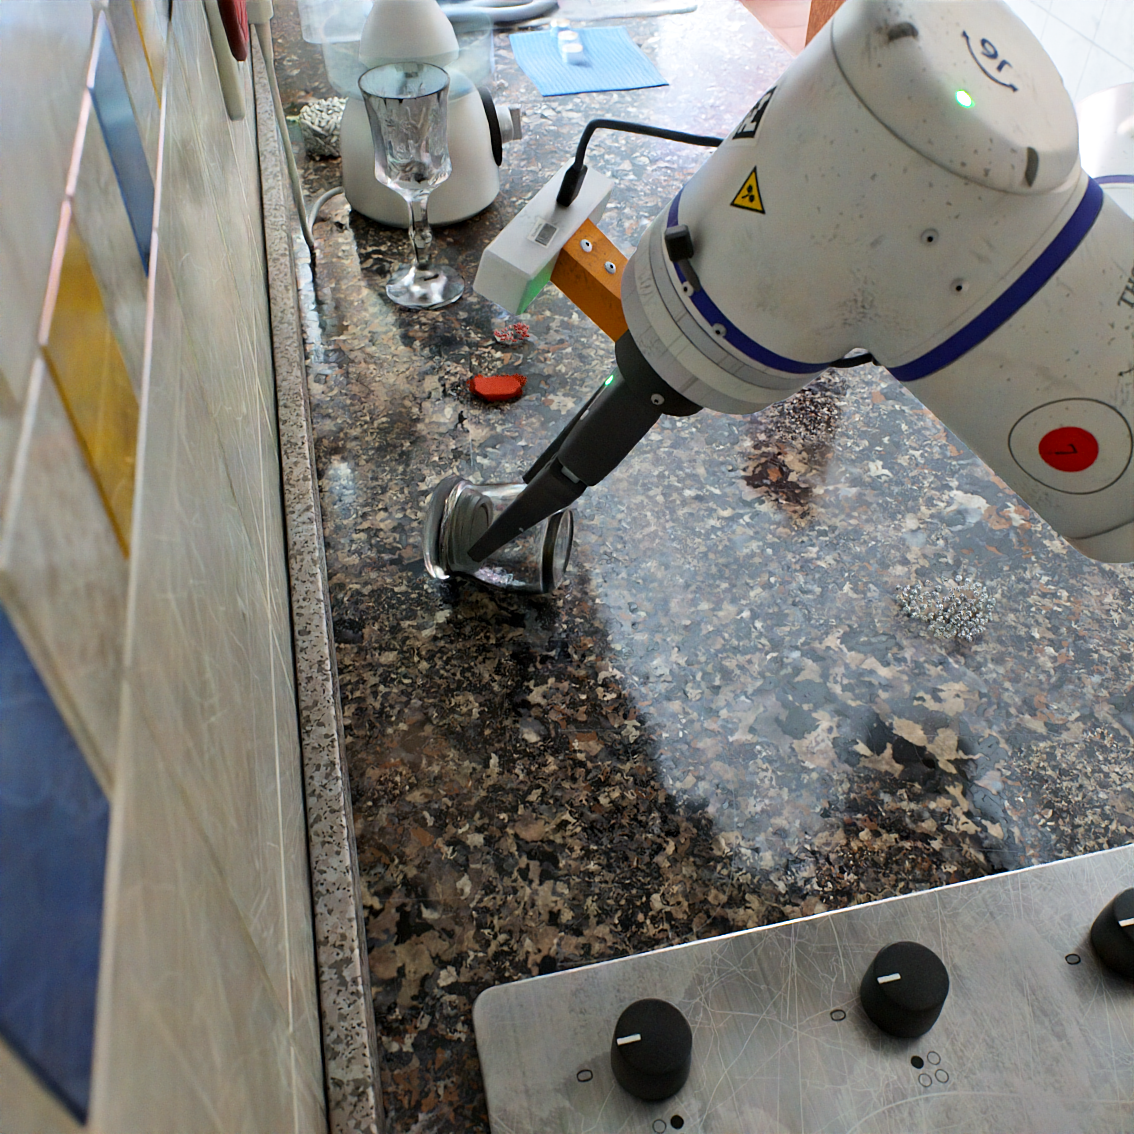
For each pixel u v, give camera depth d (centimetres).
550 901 55.6
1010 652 67.1
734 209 41.9
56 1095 16.5
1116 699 64.6
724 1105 48.2
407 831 58.4
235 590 42.9
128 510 27.0
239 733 38.2
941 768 61.2
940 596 70.4
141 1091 20.4
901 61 35.5
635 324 48.1
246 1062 30.3
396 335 91.0
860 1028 50.6
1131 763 61.5
